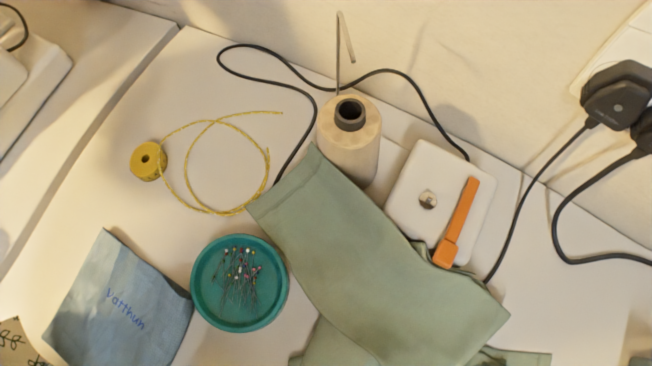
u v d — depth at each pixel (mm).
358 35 372
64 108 464
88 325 349
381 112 441
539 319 348
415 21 315
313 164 359
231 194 408
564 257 364
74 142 441
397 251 328
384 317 348
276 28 429
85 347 340
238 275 360
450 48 321
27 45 438
